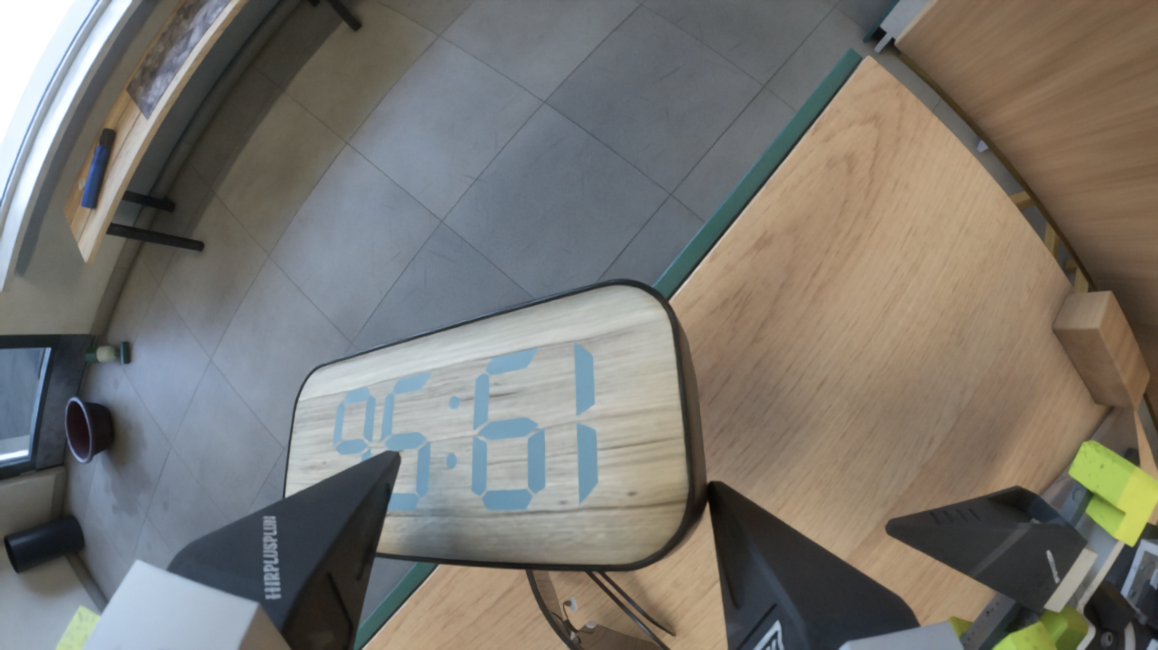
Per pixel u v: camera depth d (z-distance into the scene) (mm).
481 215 1223
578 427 102
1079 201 198
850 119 259
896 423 263
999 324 251
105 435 1371
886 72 253
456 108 1222
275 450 1324
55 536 1340
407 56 1233
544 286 1212
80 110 822
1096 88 122
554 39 1184
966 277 253
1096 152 154
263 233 1304
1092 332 202
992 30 163
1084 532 94
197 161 1337
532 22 1189
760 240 269
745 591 85
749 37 1123
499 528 102
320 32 1266
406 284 1253
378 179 1253
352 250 1269
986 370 253
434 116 1229
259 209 1305
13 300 905
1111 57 97
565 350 110
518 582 293
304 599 58
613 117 1176
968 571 94
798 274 267
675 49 1149
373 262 1262
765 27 1116
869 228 261
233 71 1266
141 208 1295
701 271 274
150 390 1393
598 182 1187
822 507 270
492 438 112
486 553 102
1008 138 225
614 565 89
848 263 263
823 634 61
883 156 257
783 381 271
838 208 263
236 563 59
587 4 1169
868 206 260
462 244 1232
